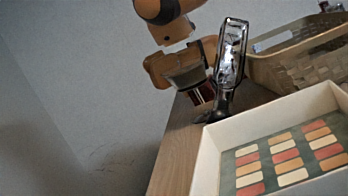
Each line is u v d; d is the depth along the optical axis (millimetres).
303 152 433
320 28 862
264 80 729
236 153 519
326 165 380
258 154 485
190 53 925
